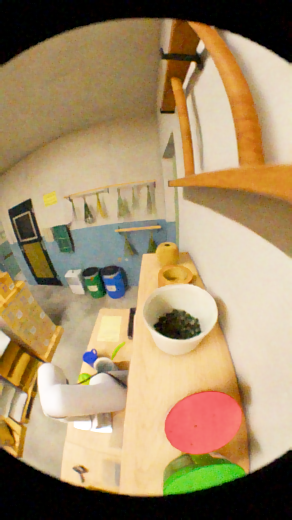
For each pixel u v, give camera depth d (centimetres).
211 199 31.5
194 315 29.8
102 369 56.0
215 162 24.3
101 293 227.6
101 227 199.8
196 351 23.9
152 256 63.2
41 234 205.9
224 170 10.9
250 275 18.5
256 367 12.4
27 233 207.1
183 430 6.4
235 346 20.6
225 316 27.1
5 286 90.4
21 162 135.1
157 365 22.3
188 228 61.2
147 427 10.4
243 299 20.3
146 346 26.7
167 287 29.5
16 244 217.1
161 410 13.5
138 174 161.4
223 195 24.8
